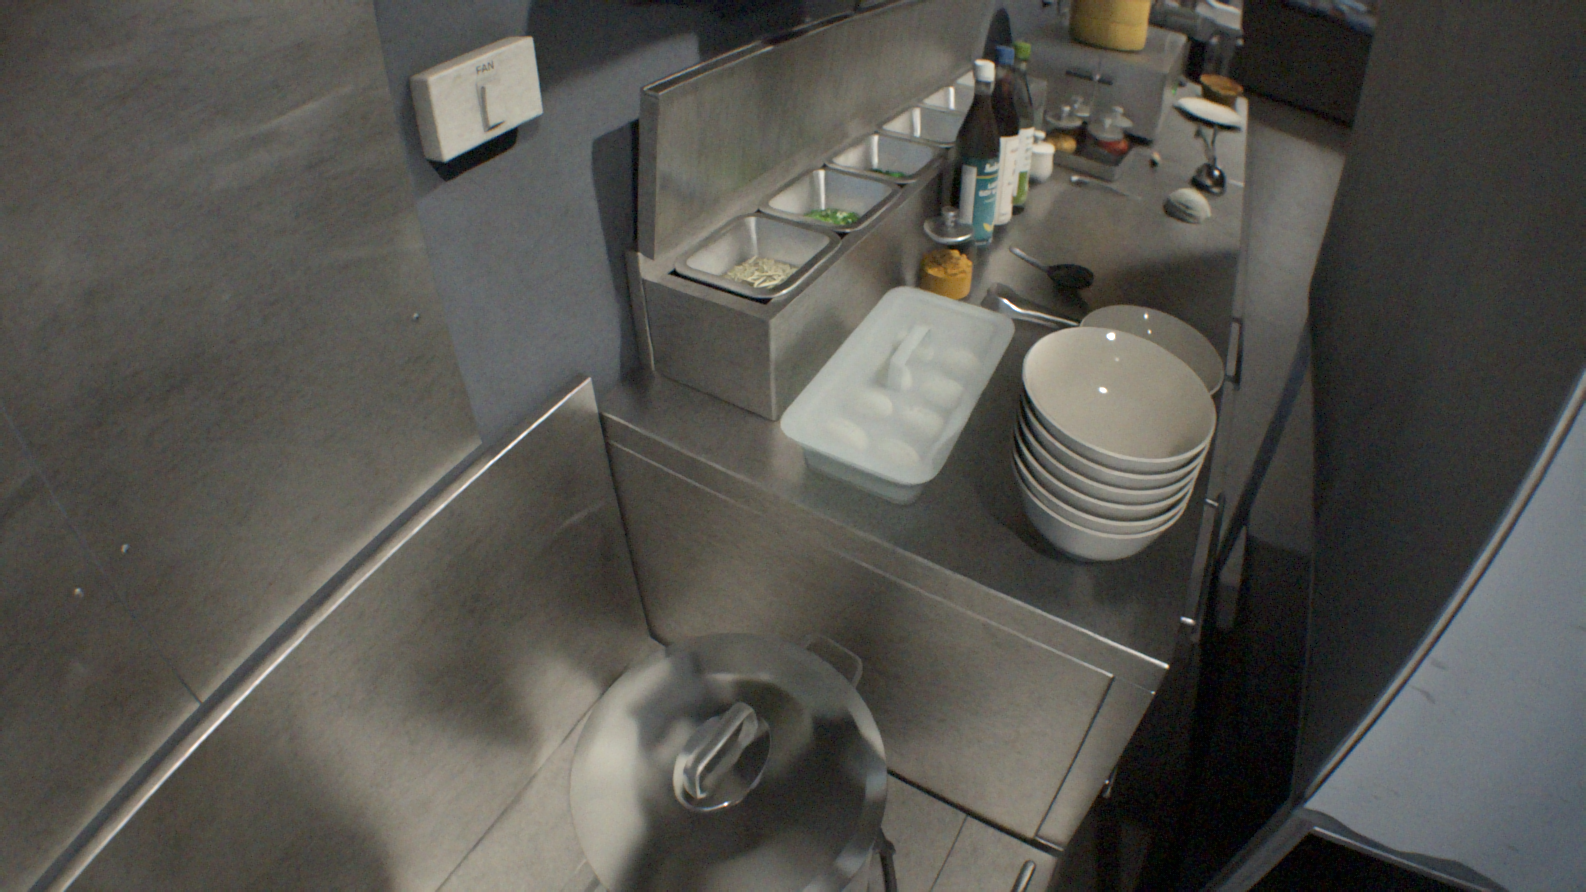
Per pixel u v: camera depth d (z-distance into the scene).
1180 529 0.730
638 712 0.690
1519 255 0.405
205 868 0.498
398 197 0.573
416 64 0.542
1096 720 0.706
